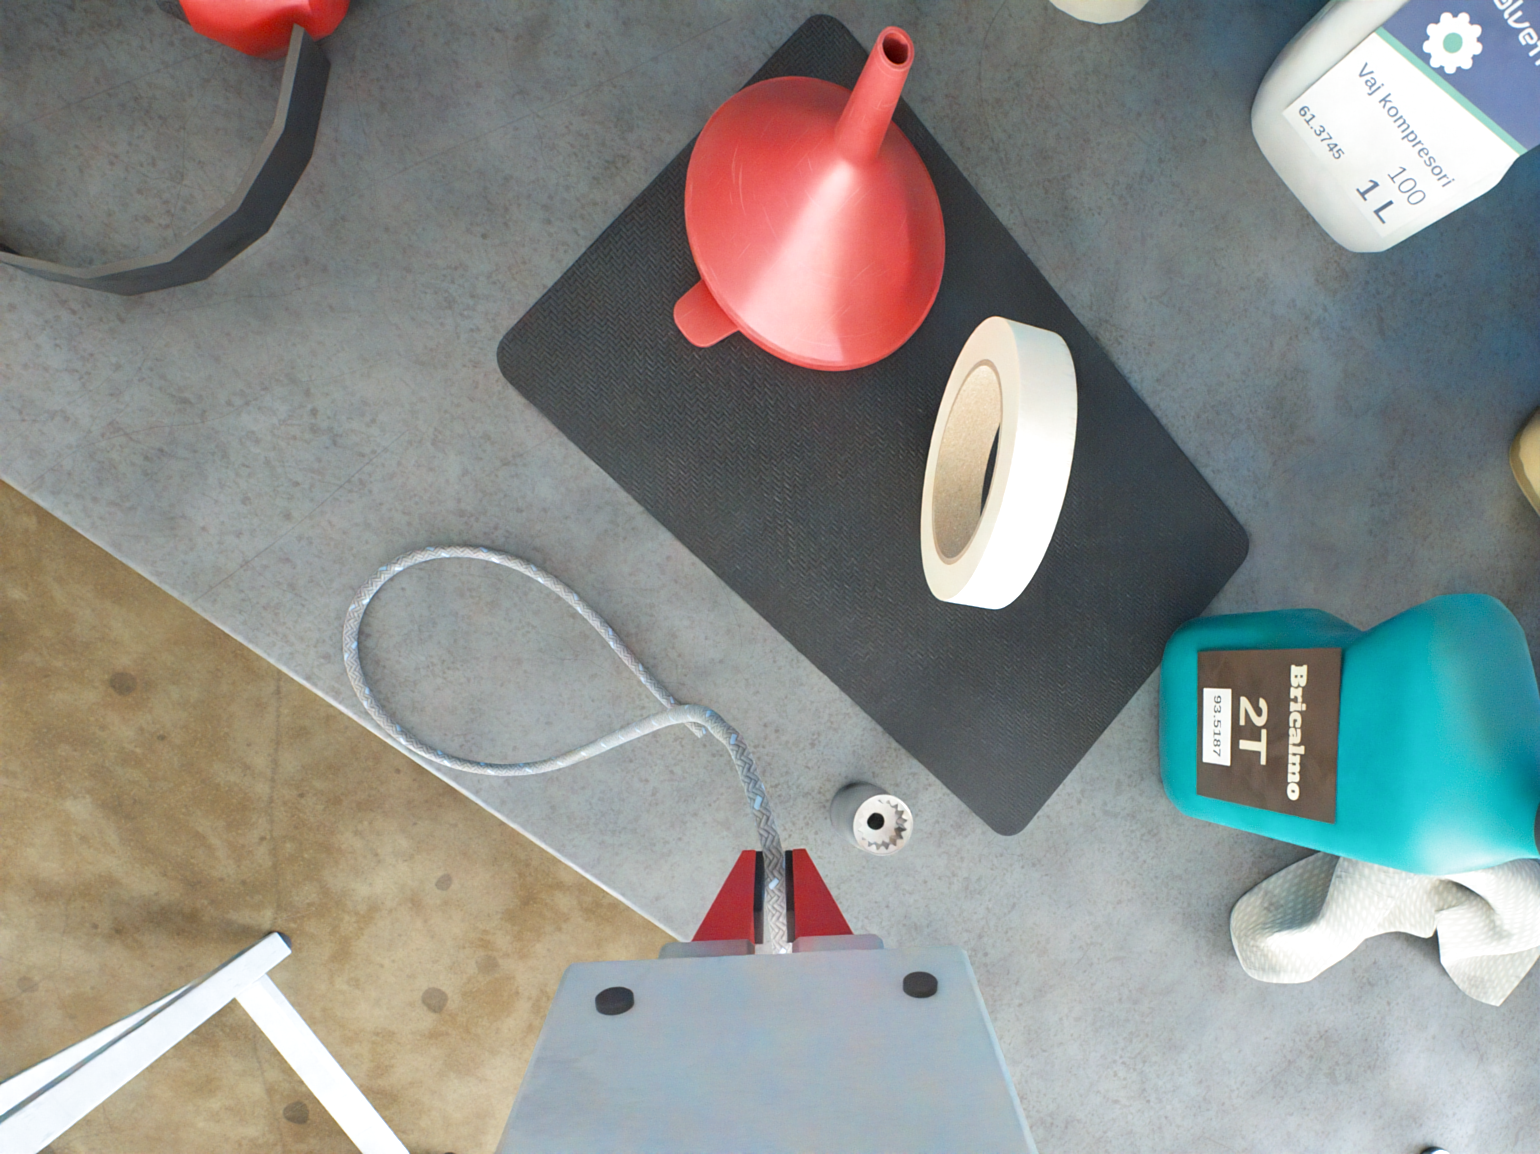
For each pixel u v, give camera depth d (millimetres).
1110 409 463
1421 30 376
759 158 358
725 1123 125
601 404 390
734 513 413
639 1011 147
